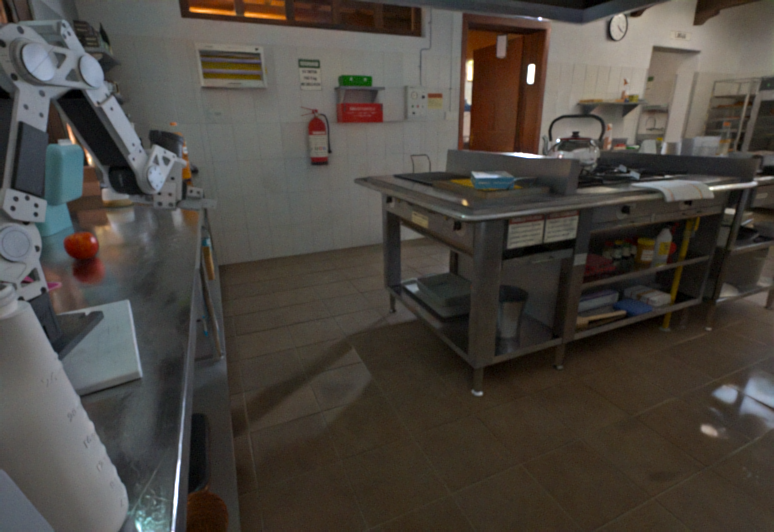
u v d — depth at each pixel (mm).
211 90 3244
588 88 4823
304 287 3147
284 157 3630
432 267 3542
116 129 626
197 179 2385
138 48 2975
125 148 648
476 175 1782
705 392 1852
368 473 1446
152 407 430
